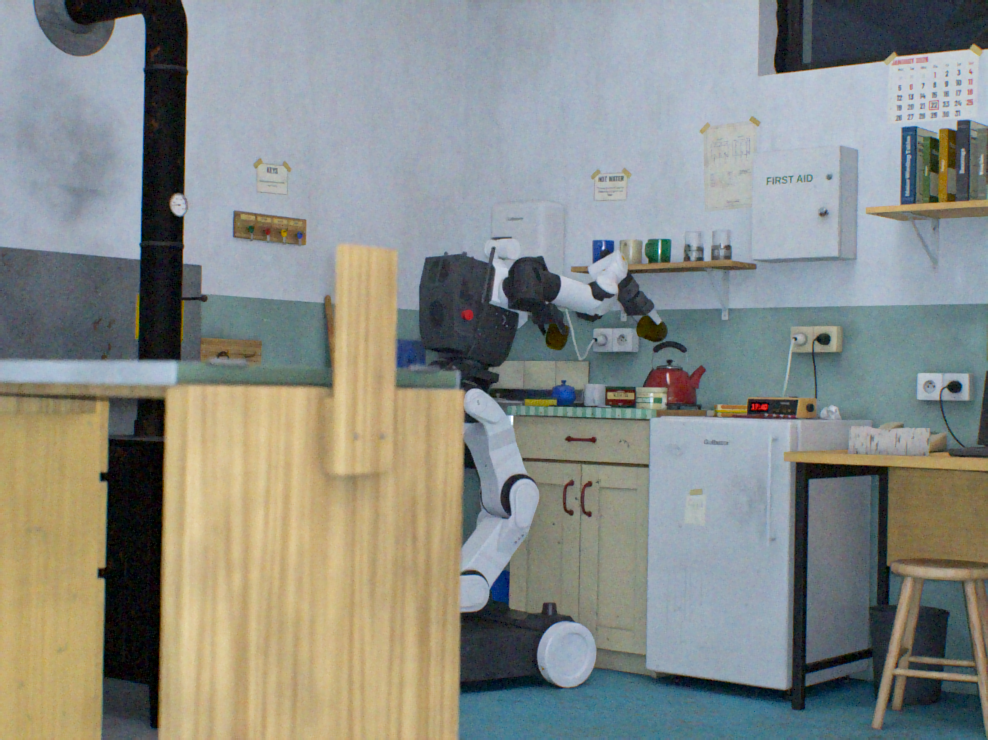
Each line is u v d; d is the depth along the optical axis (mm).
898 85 5273
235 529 2023
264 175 5579
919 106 5226
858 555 5217
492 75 6327
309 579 2124
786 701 4897
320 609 2140
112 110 5080
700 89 5739
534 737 4321
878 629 4927
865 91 5346
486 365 5153
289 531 2095
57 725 2834
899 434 4687
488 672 4946
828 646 5061
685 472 5083
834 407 5166
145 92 4661
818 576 5007
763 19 5626
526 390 6168
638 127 5898
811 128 5465
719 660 4992
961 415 5116
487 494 5241
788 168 5367
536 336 6164
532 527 5562
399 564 2259
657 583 5138
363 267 2146
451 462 2345
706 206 5711
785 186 5372
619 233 5939
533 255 5988
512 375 6223
